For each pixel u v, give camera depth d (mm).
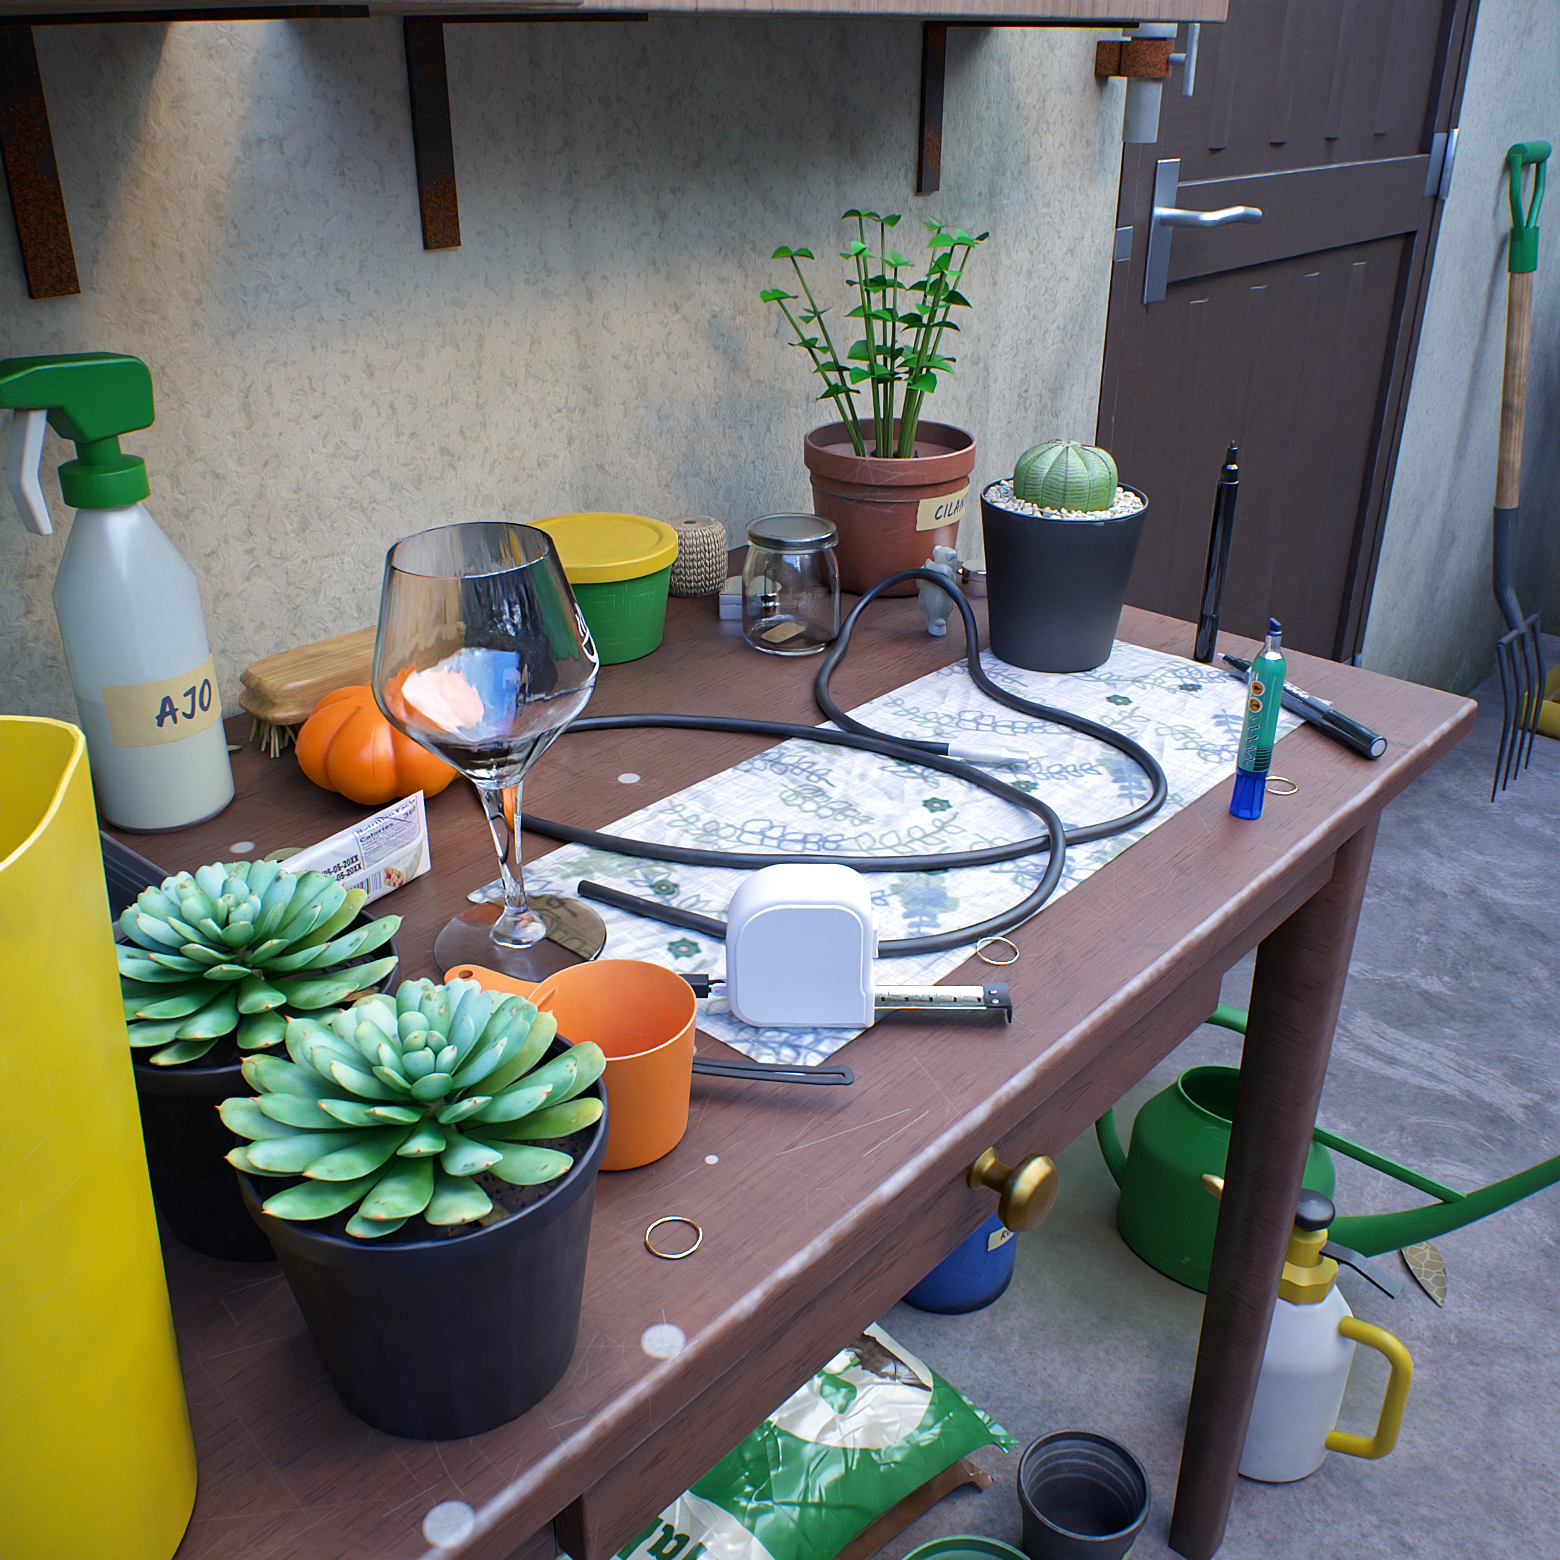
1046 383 1457
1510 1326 1496
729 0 748
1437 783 2588
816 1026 610
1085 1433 1273
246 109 792
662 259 1043
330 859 665
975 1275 1490
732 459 1159
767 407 1170
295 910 508
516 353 975
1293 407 1936
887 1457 1175
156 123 760
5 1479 334
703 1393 517
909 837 758
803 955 592
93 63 728
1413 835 2420
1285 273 1814
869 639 1005
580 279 995
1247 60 1592
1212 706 905
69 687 819
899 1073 588
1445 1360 1458
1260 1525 1296
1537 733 2768
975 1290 1500
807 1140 553
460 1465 426
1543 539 3013
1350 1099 1820
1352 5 1721
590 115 960
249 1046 441
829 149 1133
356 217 860
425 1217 384
